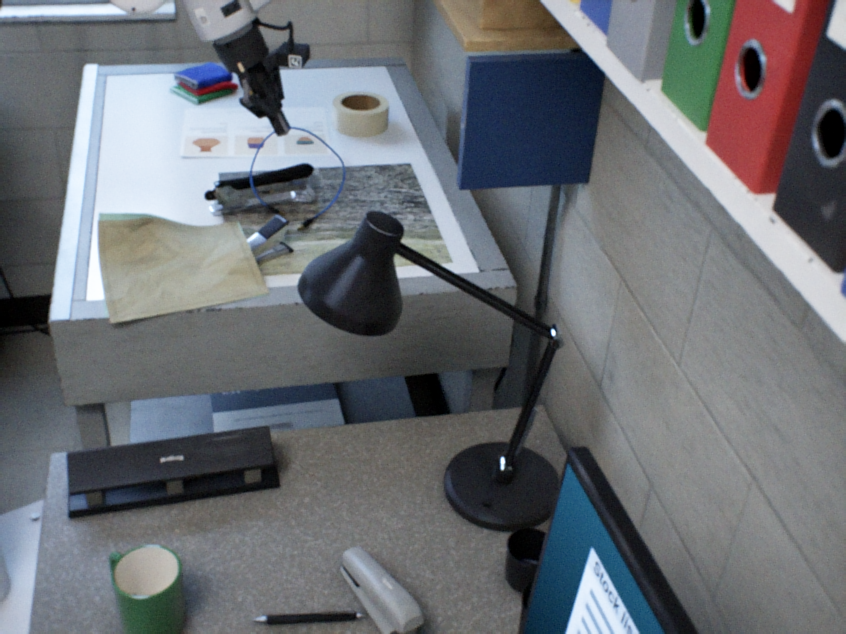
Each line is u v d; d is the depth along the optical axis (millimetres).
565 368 1739
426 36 2573
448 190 1863
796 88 563
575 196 1628
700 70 659
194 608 1309
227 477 1482
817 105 534
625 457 1509
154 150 1940
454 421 1624
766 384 1104
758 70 630
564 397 1755
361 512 1457
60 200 2802
